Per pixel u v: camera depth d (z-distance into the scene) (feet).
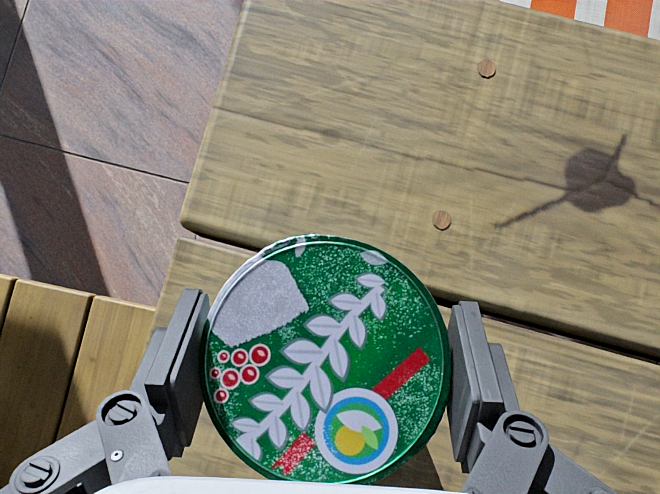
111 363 1.874
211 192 0.864
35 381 1.869
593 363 0.836
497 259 0.852
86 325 1.892
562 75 0.881
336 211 0.861
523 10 0.893
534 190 0.863
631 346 0.845
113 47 3.527
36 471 0.408
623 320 0.842
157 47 3.527
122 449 0.408
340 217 0.860
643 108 0.875
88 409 1.859
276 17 0.892
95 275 3.385
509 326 0.845
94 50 3.526
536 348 0.839
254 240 0.859
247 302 0.530
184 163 3.453
